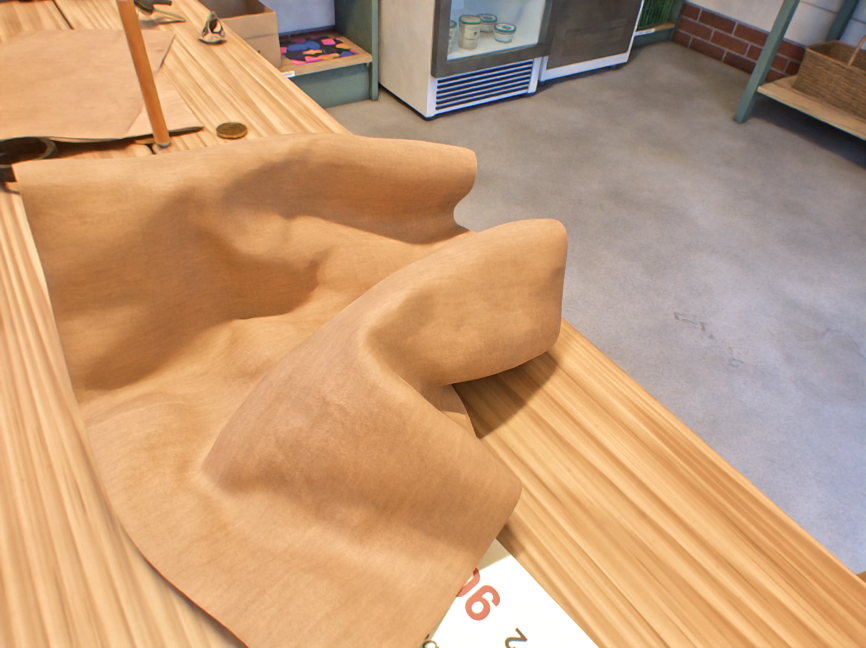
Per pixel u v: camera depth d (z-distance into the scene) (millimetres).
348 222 328
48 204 223
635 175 2242
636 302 1710
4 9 592
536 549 223
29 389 259
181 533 210
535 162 2259
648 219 2029
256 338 269
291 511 222
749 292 1780
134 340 253
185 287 265
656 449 260
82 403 249
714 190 2204
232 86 495
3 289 303
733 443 1372
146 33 561
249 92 488
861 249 1992
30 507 221
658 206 2094
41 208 223
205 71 513
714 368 1542
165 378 266
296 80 2311
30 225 224
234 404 257
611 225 1986
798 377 1539
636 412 274
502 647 195
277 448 218
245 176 269
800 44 2858
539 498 239
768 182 2279
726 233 2001
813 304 1761
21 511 219
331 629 183
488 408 270
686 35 3321
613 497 241
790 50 2904
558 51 2673
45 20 577
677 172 2282
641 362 1539
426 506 207
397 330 215
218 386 265
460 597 206
